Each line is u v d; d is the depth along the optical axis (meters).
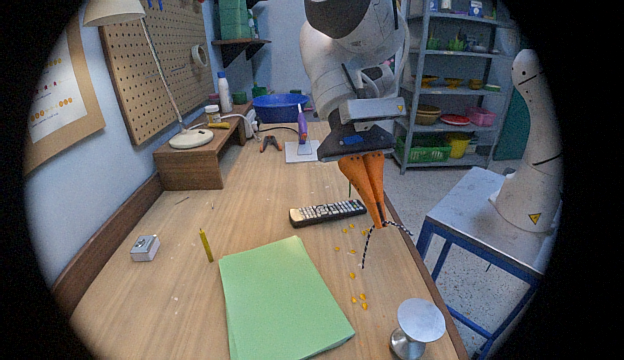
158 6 0.670
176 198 0.696
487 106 2.428
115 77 0.516
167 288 0.425
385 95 0.354
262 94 1.781
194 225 0.585
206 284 0.433
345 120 0.300
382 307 0.377
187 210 0.641
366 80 0.318
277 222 0.582
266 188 0.721
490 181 0.650
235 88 1.682
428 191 2.135
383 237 0.519
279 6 2.040
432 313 0.274
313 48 0.375
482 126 2.205
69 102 0.396
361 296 0.397
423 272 0.430
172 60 0.777
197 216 0.616
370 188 0.335
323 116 0.395
